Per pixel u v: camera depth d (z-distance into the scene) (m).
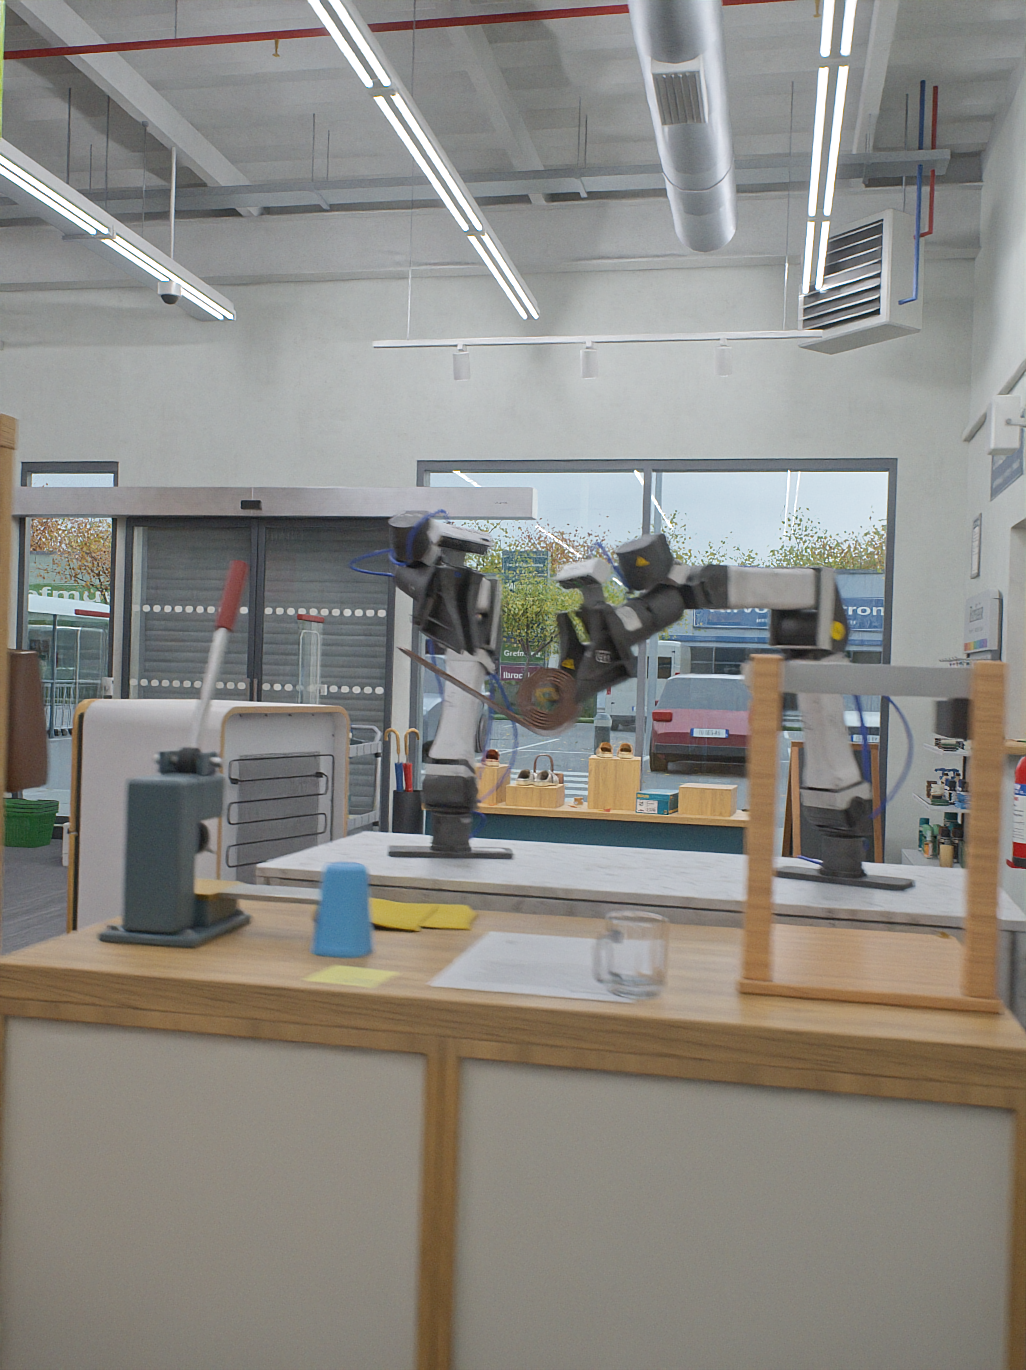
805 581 1.804
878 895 1.795
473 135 7.396
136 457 8.722
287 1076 1.311
